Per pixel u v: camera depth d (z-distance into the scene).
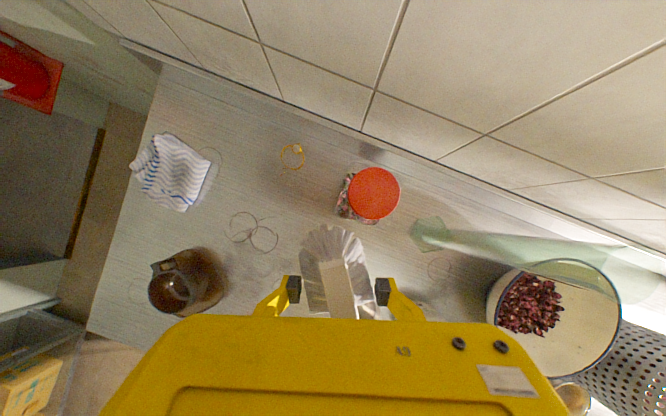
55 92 0.718
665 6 0.101
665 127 0.157
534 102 0.178
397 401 0.085
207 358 0.098
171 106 0.423
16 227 1.311
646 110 0.150
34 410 1.179
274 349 0.102
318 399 0.086
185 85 0.412
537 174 0.283
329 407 0.083
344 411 0.082
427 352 0.100
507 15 0.127
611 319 0.368
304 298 0.457
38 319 1.196
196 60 0.331
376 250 0.448
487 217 0.441
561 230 0.412
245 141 0.429
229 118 0.425
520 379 0.089
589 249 0.446
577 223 0.362
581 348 0.388
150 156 0.418
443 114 0.236
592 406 0.478
